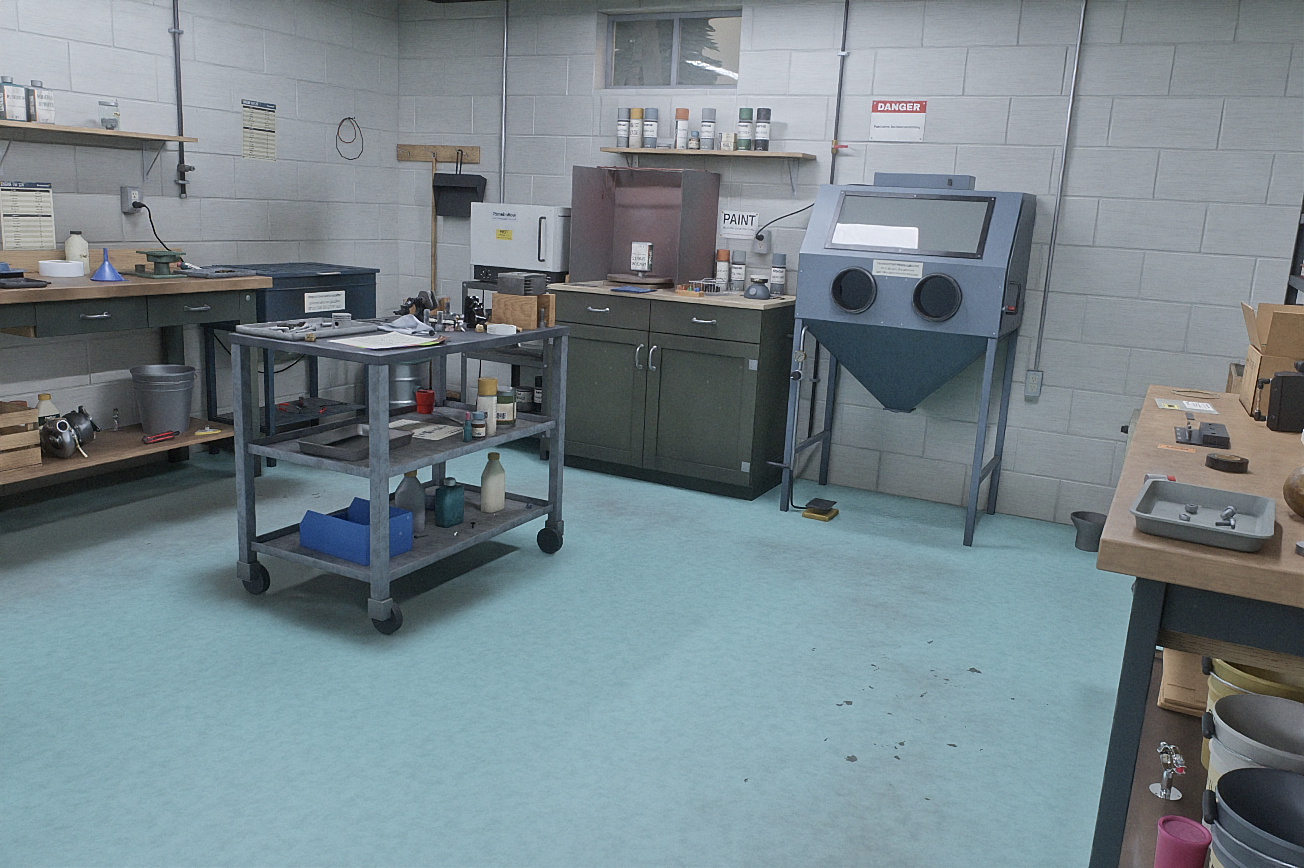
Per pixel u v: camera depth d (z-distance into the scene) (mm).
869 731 2656
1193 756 2210
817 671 2989
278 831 2115
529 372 5781
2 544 3653
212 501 4274
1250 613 1355
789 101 4837
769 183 4954
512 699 2726
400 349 2980
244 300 4454
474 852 2082
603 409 4912
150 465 4760
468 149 5694
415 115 5850
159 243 4666
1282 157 3977
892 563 3955
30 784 2228
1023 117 4381
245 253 5096
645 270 5045
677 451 4765
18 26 3978
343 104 5524
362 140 5643
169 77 4585
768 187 4956
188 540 3796
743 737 2593
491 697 2731
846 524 4422
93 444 4216
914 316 4149
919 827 2248
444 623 3185
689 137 5101
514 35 5460
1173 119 4126
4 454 3733
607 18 5315
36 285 3618
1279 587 1267
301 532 3306
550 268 5067
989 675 3021
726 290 5056
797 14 4750
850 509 4650
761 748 2544
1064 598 3678
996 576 3870
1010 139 4420
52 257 4211
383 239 5953
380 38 5694
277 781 2292
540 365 5150
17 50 3987
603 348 4855
